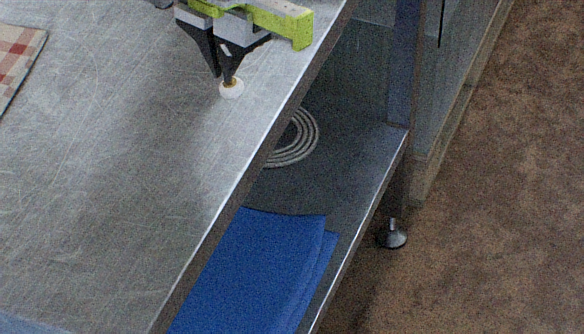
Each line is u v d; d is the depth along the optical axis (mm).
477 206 2517
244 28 1180
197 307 1935
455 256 2426
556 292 2368
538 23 2914
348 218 2079
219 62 1244
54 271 1203
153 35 1445
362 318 2321
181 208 1261
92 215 1253
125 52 1424
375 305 2342
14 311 1170
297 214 2055
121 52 1424
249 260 1999
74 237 1233
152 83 1389
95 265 1209
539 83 2771
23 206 1261
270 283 1968
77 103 1365
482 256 2427
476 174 2578
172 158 1309
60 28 1452
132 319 1165
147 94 1376
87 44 1433
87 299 1181
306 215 2047
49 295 1183
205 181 1287
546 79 2781
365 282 2379
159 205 1264
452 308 2339
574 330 2307
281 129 1383
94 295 1184
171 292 1189
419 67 2166
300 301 1952
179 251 1222
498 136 2655
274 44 1437
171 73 1400
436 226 2479
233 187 1283
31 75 1396
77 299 1180
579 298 2359
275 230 2041
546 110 2712
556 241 2455
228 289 1960
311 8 1482
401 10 2065
